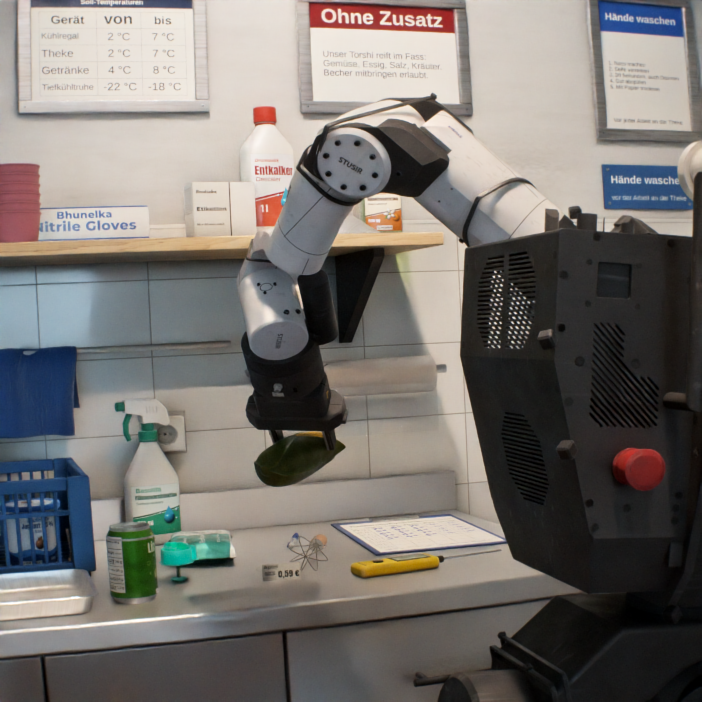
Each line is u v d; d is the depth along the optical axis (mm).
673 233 2492
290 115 2238
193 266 2187
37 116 2097
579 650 908
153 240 1894
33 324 2102
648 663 899
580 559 874
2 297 2084
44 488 1773
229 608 1578
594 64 2418
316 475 2266
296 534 2080
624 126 2450
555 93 2405
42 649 1492
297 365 1376
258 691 1590
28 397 2034
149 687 1545
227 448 2213
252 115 2216
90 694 1521
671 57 2484
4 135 2080
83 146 2123
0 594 1689
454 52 2331
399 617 1658
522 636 992
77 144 2120
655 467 830
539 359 860
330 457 1547
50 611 1543
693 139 2494
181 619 1546
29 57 2077
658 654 900
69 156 2116
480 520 2192
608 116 2438
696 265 820
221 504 2191
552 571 935
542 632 974
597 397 847
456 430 2350
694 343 820
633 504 854
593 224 863
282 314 1300
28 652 1486
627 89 2451
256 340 1307
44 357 2044
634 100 2457
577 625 943
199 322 2193
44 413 2045
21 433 2024
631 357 850
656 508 859
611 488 849
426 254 2323
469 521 2187
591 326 842
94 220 1943
